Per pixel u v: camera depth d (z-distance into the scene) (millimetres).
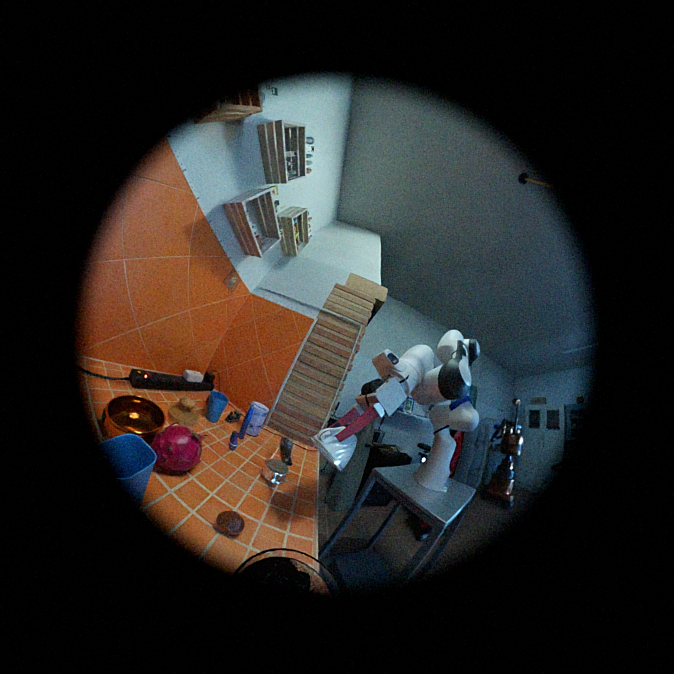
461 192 529
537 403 1026
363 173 764
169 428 108
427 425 1571
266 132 154
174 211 146
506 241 575
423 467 372
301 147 274
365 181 836
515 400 1063
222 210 297
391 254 1538
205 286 406
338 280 826
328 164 589
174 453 84
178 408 206
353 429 203
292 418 547
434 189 641
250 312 686
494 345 1756
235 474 170
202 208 220
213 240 338
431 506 176
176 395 261
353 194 1006
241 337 634
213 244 348
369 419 214
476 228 703
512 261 658
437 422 457
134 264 111
